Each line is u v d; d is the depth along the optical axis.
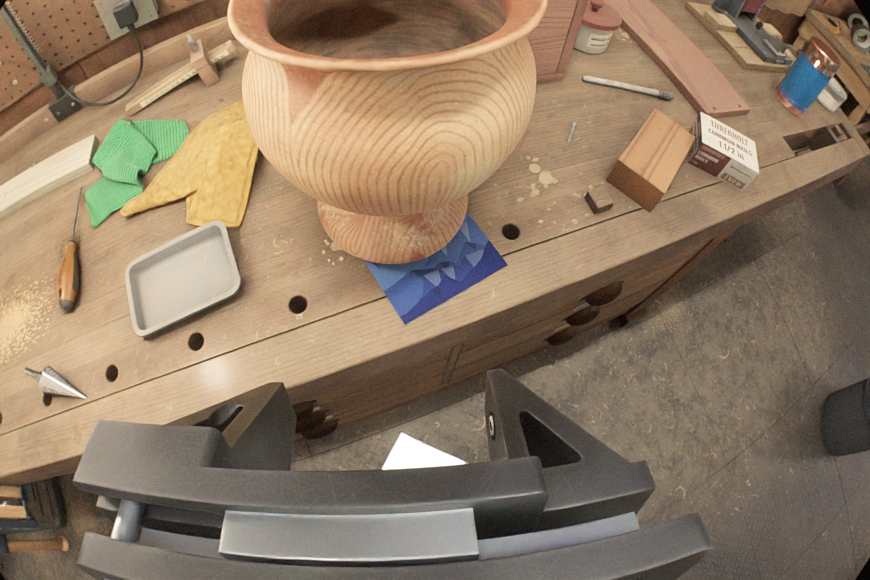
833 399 1.244
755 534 1.110
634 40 0.670
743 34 0.705
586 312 0.941
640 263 0.530
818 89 0.567
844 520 1.085
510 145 0.295
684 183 0.543
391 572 0.053
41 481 1.024
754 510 1.146
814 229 1.633
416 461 0.512
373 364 0.458
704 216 0.524
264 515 0.063
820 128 0.659
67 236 0.476
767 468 1.205
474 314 0.458
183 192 0.486
